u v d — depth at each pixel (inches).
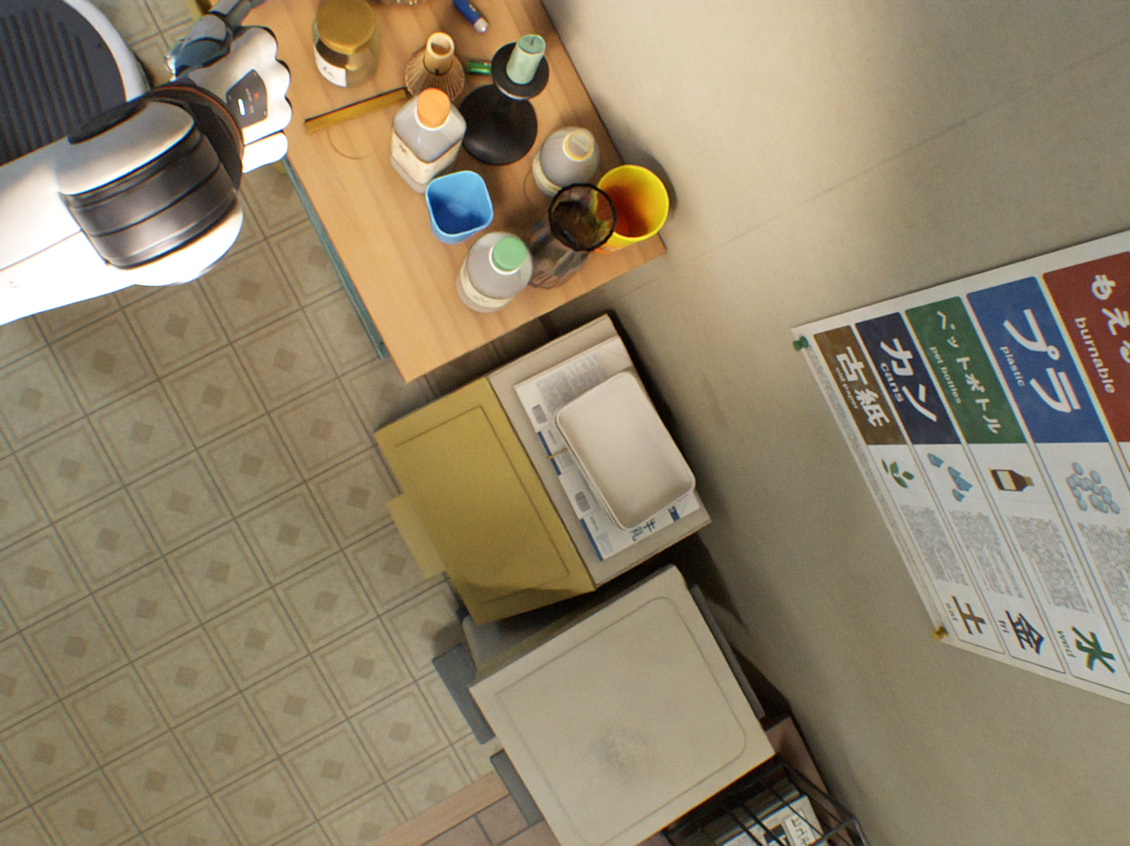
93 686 68.28
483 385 52.83
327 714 72.13
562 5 41.41
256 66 20.83
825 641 51.37
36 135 58.21
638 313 53.23
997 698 35.82
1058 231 21.58
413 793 73.56
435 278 42.15
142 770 69.01
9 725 66.89
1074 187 20.47
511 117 41.51
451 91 41.52
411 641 73.61
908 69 23.52
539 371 53.57
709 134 35.08
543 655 52.16
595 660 52.82
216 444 70.42
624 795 53.17
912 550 36.41
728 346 43.63
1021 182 21.90
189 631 69.89
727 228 37.67
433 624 74.00
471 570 57.48
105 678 68.49
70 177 15.05
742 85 31.22
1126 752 29.20
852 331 32.55
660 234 44.45
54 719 67.62
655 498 53.37
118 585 68.76
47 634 67.58
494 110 40.86
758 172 33.18
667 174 40.34
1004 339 25.24
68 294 16.97
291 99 40.75
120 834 68.59
